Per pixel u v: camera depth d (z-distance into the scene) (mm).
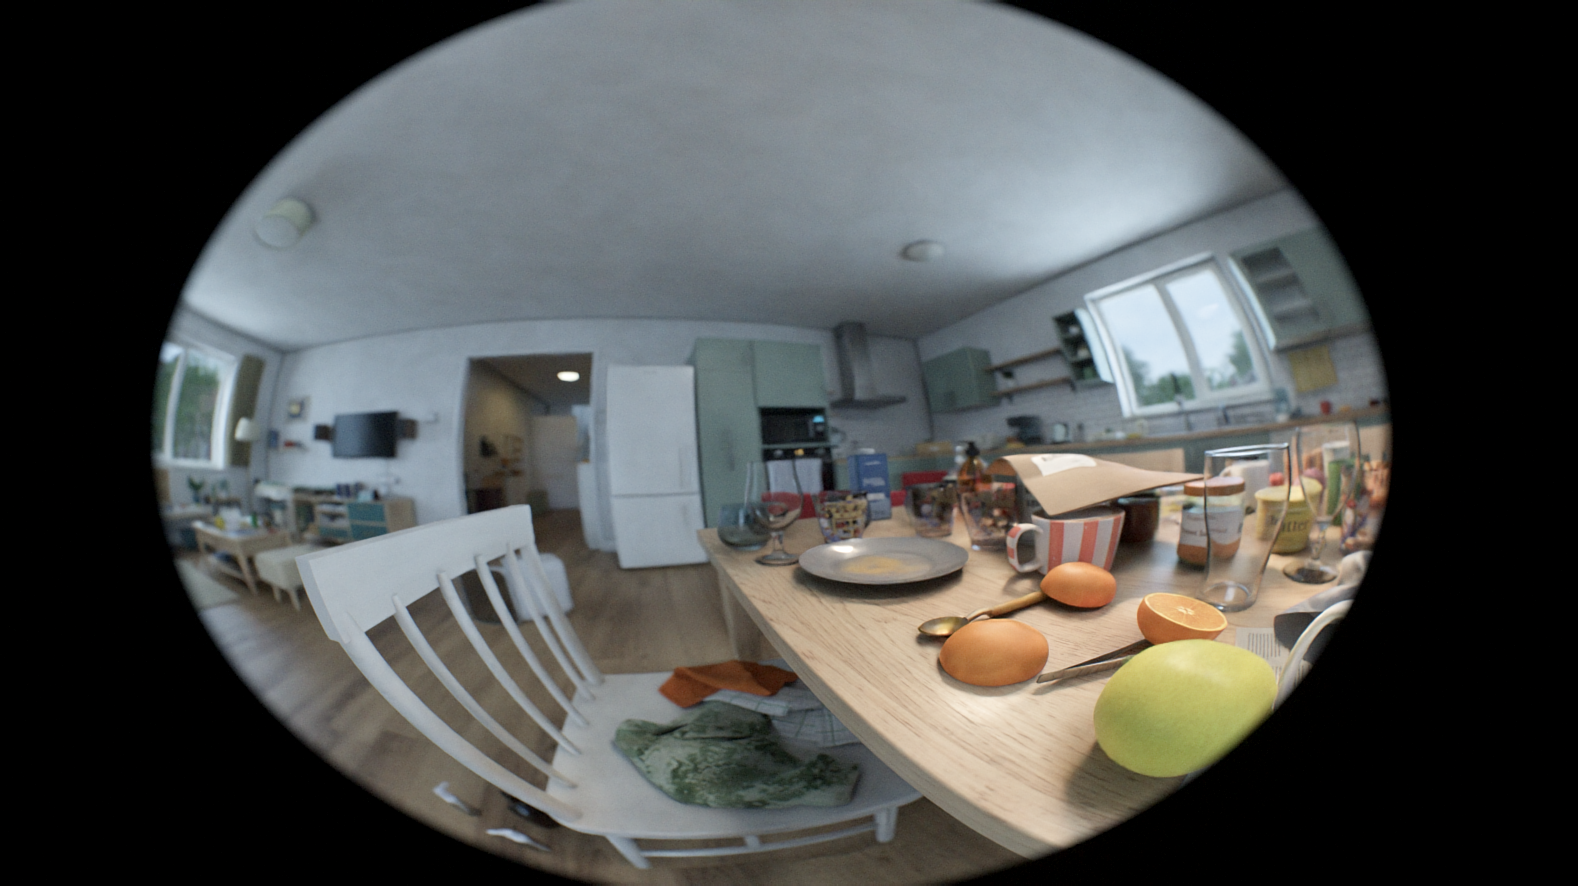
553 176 1004
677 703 351
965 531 517
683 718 296
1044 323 2350
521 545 394
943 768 61
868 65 425
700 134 899
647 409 2297
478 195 953
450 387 2344
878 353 3786
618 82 463
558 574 1323
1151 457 648
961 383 3008
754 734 266
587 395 6152
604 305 2645
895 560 398
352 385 1915
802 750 239
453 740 73
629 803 112
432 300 1853
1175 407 1459
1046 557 267
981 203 1352
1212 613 72
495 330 2530
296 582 490
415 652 621
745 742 231
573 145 815
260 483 1027
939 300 2831
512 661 786
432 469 2207
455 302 2004
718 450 2459
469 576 1063
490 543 321
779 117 809
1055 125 525
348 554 108
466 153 608
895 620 237
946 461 2932
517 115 492
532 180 987
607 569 2127
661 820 89
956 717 99
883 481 714
